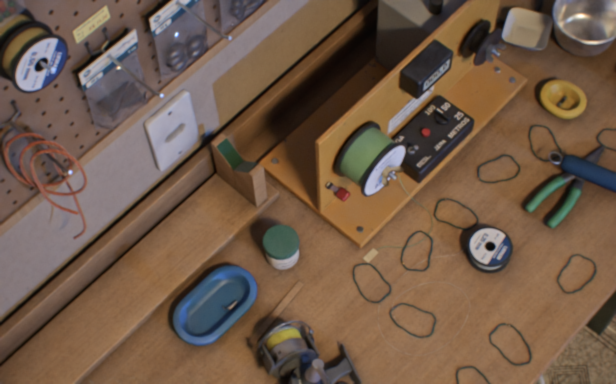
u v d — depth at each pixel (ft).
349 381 4.440
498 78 5.120
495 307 4.584
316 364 4.197
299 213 4.835
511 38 5.274
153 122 4.326
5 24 2.996
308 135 4.992
